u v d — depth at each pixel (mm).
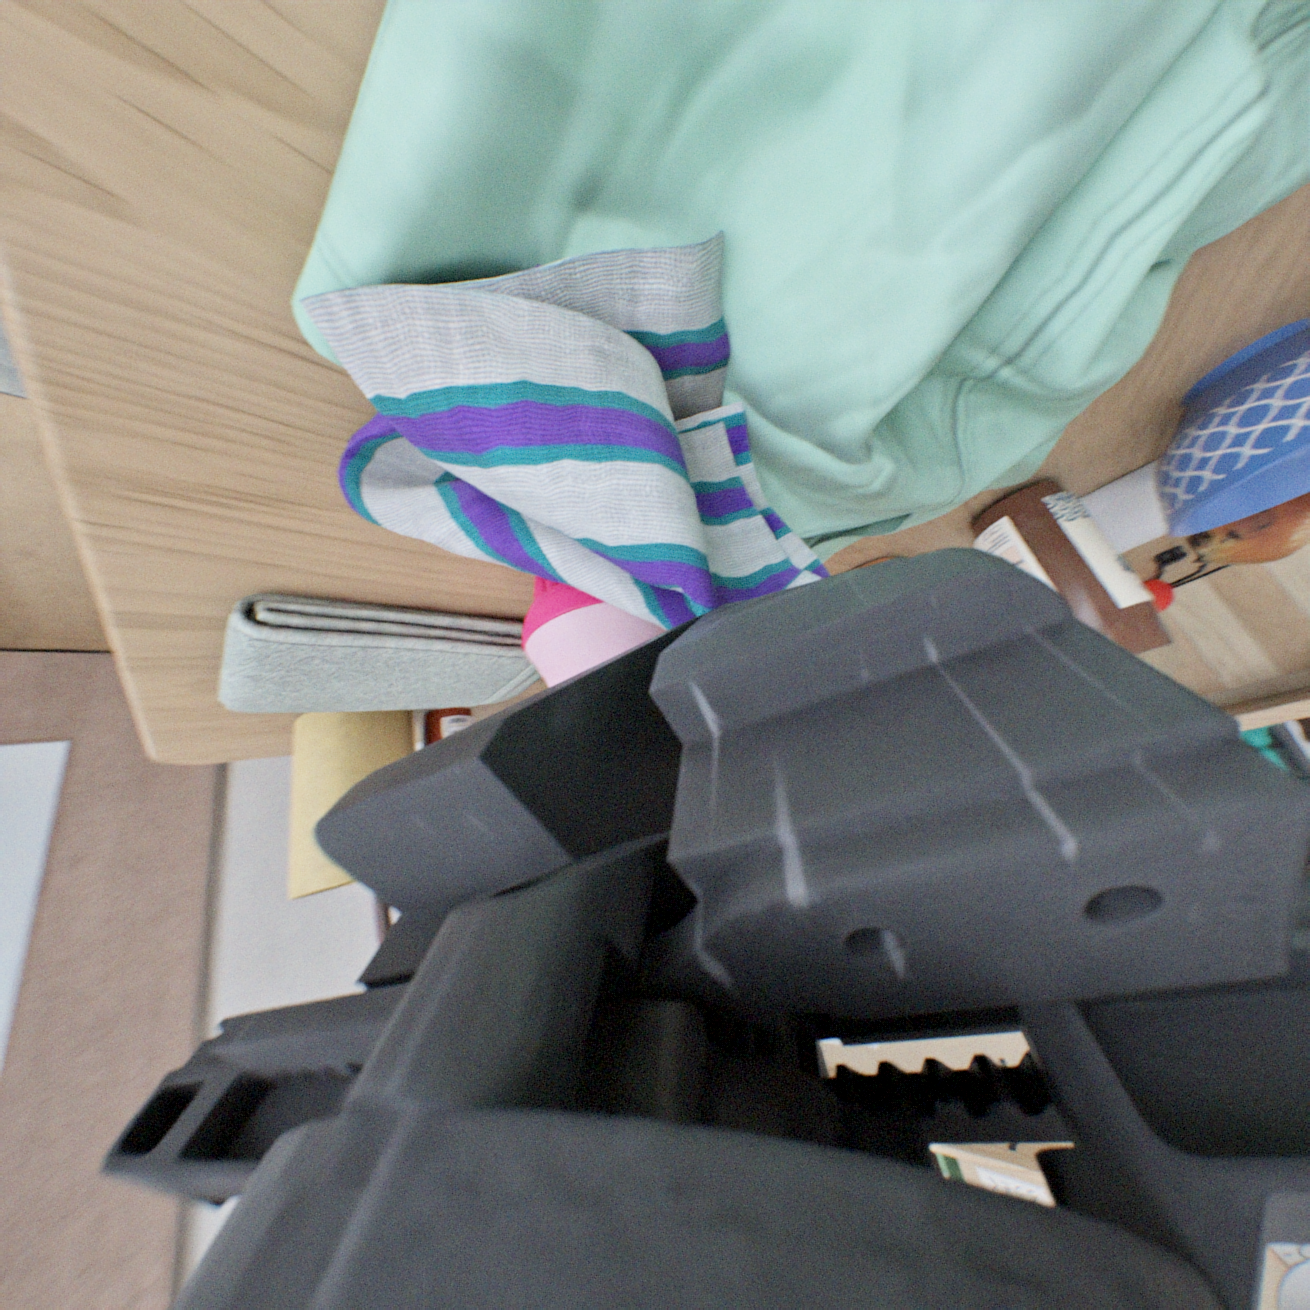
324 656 190
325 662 195
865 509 160
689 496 105
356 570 177
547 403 93
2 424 681
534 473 96
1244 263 160
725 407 141
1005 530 275
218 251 85
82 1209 870
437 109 68
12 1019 906
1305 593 974
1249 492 251
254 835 1282
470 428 94
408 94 67
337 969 1275
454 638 222
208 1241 965
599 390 96
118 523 130
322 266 84
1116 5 60
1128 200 83
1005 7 61
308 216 84
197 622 179
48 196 74
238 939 1178
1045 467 263
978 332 111
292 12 65
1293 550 456
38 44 62
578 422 94
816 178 90
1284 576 995
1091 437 245
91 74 65
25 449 720
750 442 162
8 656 1103
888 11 72
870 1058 1560
